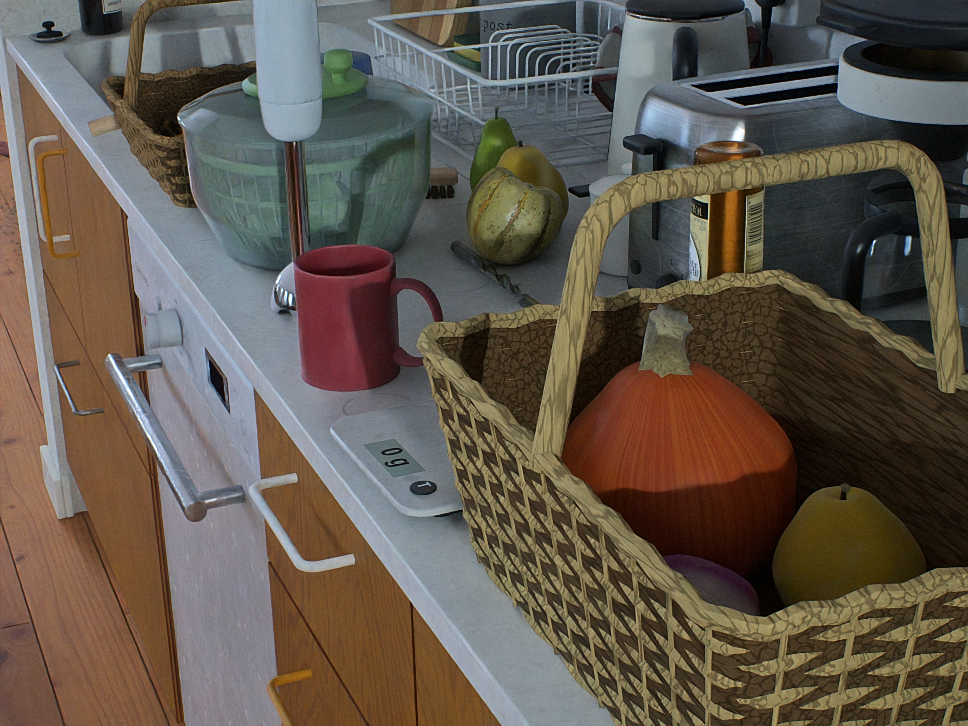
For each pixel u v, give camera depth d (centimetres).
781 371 113.6
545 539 92.6
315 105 145.8
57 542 297.8
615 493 98.8
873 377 104.4
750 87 146.2
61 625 271.5
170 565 214.5
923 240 93.6
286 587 148.3
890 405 102.9
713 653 74.4
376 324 133.9
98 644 265.9
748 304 113.8
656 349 100.6
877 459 104.1
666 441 98.5
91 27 272.9
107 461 250.0
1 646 266.1
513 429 91.1
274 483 137.0
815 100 141.7
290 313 152.2
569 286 85.8
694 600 74.3
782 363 113.6
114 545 258.8
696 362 103.1
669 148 142.2
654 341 100.3
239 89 209.9
